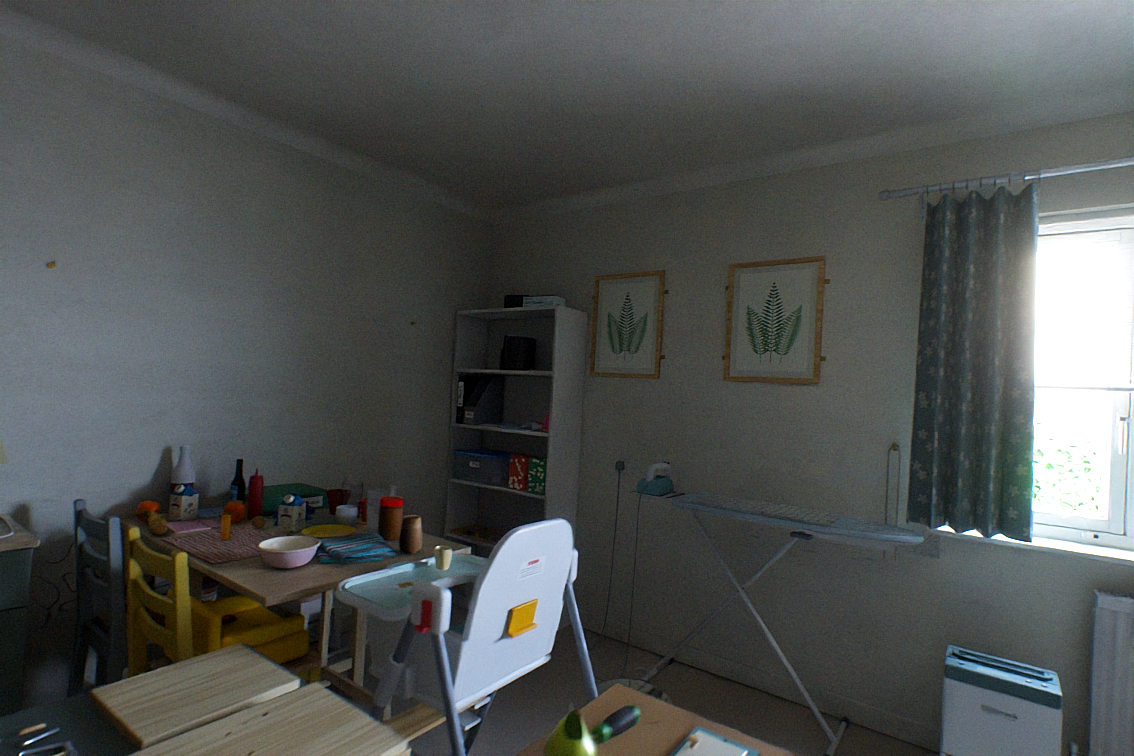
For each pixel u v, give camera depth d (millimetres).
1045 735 1754
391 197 3203
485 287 3816
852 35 1808
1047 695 1756
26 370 2018
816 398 2595
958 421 2166
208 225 2467
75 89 2098
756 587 2714
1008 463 2109
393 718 1688
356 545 1945
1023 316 2067
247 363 2615
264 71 2218
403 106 2435
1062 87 2026
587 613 3252
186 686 1077
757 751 958
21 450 2015
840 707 2466
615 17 1785
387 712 2002
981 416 2190
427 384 3452
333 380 2959
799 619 2594
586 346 3360
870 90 2113
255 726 936
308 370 2849
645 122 2456
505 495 3637
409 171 3175
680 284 3021
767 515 2324
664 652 2961
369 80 2240
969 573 2233
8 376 1982
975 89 2069
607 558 3206
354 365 3054
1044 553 2104
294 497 2198
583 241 3408
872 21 1737
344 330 3000
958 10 1669
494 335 3760
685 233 3018
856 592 2462
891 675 2372
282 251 2725
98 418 2186
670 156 2787
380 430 3198
